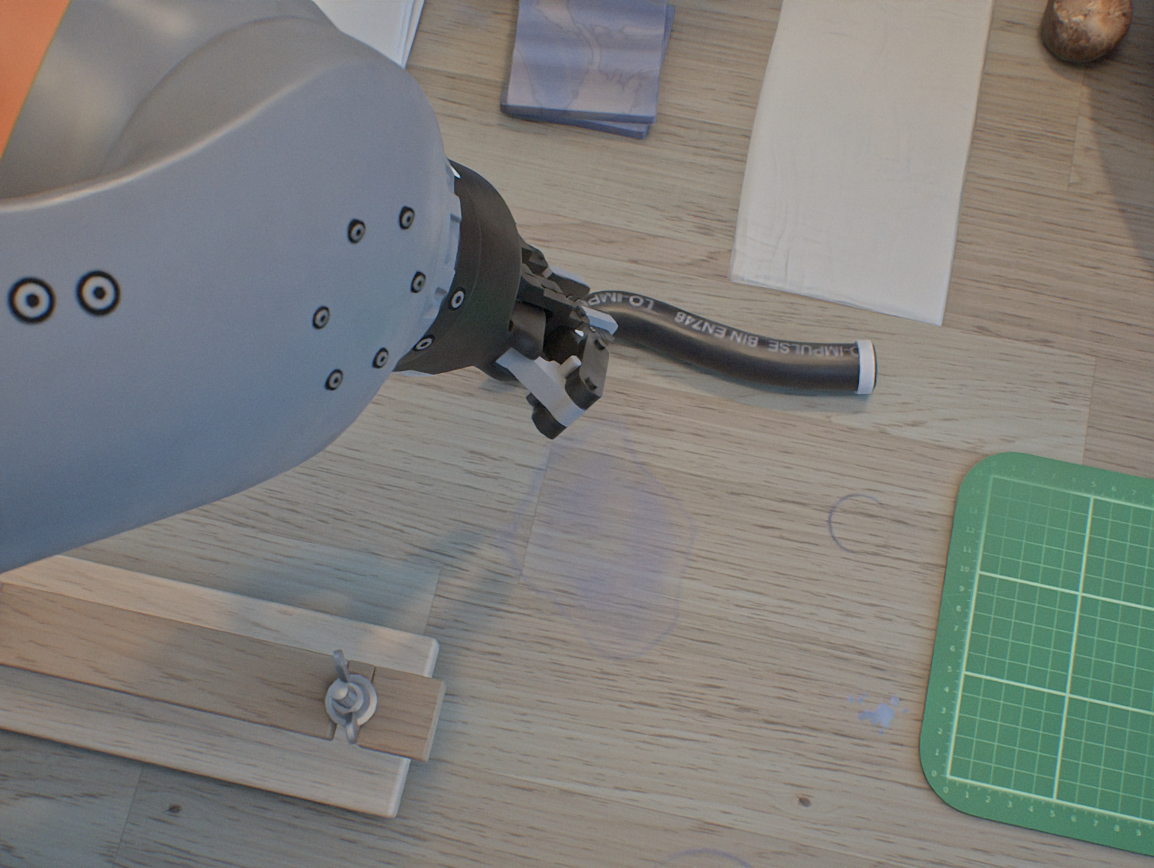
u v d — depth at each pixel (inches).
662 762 27.86
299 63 11.92
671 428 29.85
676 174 31.55
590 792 27.71
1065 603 28.59
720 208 31.31
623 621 28.67
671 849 27.39
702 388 30.10
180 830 27.56
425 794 27.72
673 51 32.45
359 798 27.10
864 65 32.23
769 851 27.37
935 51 32.33
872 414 29.90
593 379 21.03
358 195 12.26
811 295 30.66
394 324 13.43
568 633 28.61
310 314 12.06
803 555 29.04
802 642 28.53
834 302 30.64
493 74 32.32
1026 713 27.97
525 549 29.12
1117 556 28.86
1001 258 30.91
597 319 23.98
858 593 28.80
